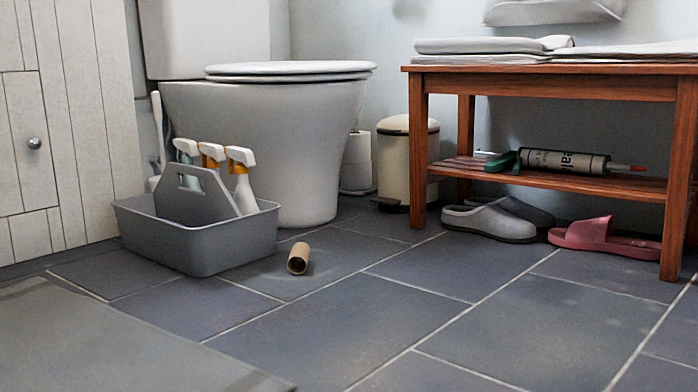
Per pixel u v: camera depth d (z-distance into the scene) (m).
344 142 1.695
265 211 1.421
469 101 1.757
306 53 2.261
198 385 0.903
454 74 1.489
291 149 1.598
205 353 0.998
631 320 1.091
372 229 1.670
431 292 1.236
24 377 0.937
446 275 1.324
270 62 1.651
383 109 2.076
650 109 1.518
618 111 1.570
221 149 1.496
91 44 1.526
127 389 0.897
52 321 1.131
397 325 1.093
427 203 1.829
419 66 1.527
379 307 1.170
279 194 1.664
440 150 1.957
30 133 1.443
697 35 1.419
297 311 1.161
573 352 0.984
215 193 1.419
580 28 1.590
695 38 1.294
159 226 1.384
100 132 1.578
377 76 2.064
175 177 1.530
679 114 1.178
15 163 1.428
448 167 1.661
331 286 1.279
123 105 1.616
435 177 1.684
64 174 1.522
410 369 0.944
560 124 1.678
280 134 1.574
